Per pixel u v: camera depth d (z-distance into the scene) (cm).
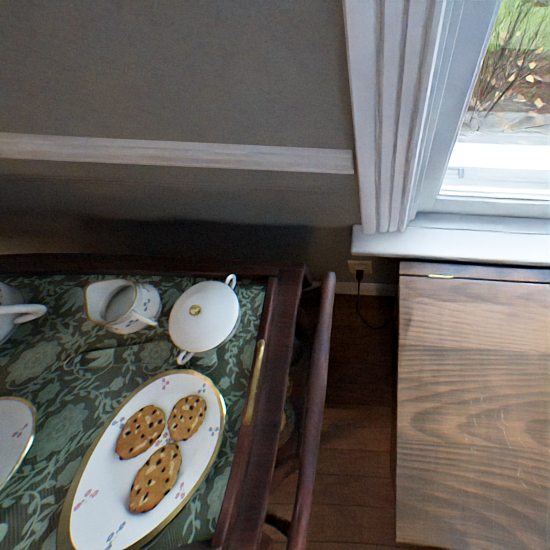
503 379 71.7
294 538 49.3
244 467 54.1
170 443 55.9
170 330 57.6
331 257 106.4
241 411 58.6
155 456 55.1
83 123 56.1
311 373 57.7
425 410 69.2
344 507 110.0
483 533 62.1
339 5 36.9
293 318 65.8
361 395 122.7
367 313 134.9
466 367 72.6
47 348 63.4
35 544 54.8
